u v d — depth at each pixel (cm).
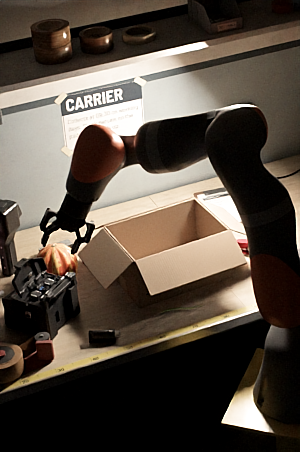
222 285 304.2
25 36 310.5
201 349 355.3
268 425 276.8
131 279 295.7
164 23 316.7
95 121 332.5
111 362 278.9
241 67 347.0
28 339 287.2
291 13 317.9
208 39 303.4
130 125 338.6
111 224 306.4
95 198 276.0
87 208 277.8
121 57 295.3
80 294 304.3
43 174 333.0
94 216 342.3
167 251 291.7
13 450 333.0
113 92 330.8
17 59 298.4
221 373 363.3
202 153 262.8
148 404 352.4
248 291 300.9
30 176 331.3
